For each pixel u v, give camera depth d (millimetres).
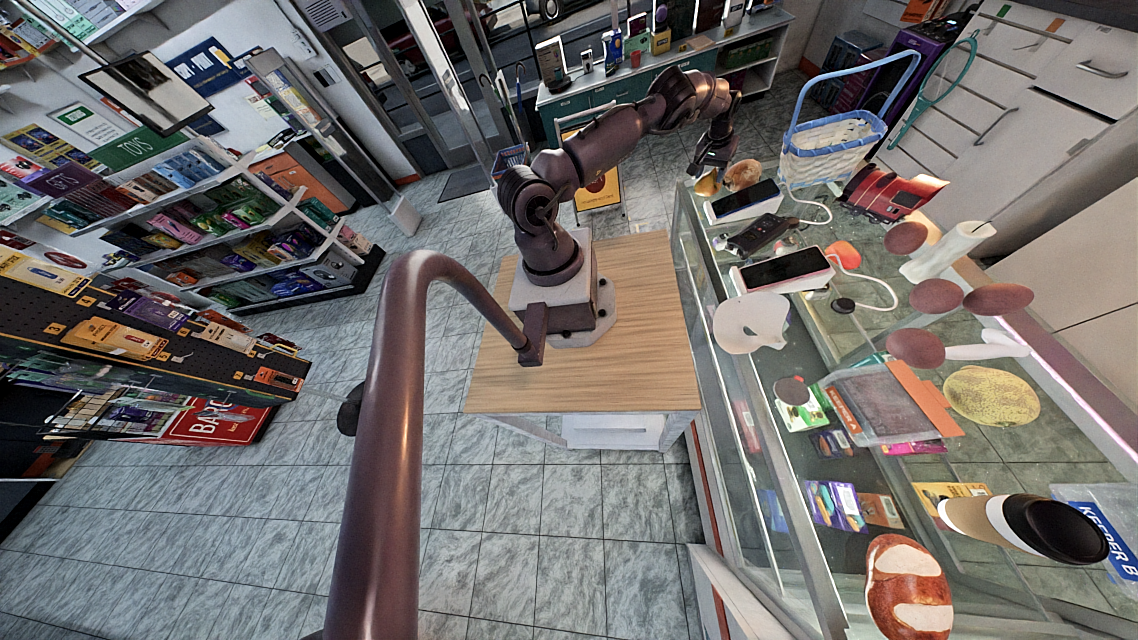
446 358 1996
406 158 3625
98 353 933
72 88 2938
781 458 442
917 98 1376
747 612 515
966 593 560
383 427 108
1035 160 1039
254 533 1671
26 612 1811
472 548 1321
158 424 1630
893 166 1580
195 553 1706
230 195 1967
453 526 1394
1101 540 258
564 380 585
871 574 336
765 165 823
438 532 1398
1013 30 1071
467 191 3277
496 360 661
